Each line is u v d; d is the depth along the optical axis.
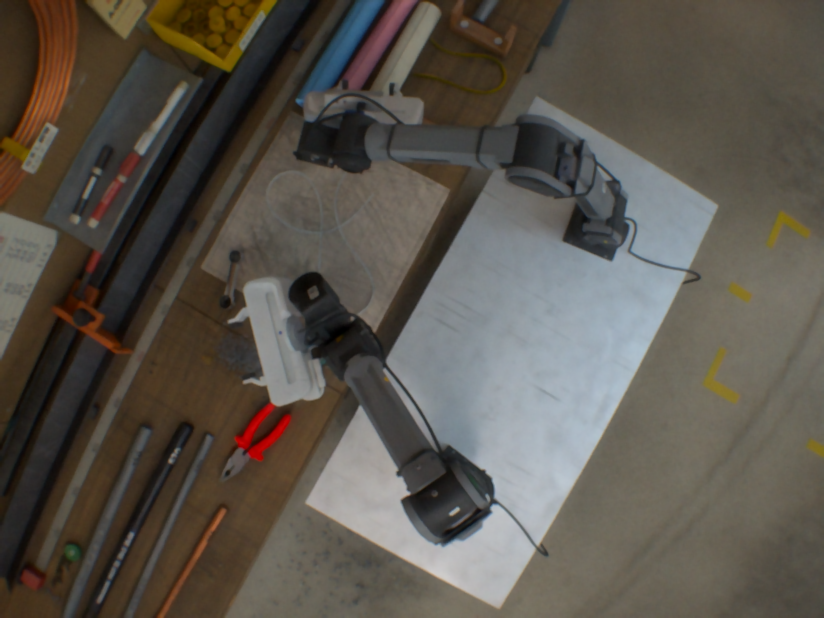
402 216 1.233
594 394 1.195
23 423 1.189
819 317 2.081
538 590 2.035
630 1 2.145
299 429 1.213
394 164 1.238
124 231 1.209
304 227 1.232
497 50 1.230
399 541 1.181
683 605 2.028
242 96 1.241
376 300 1.224
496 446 1.190
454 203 2.105
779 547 2.037
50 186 0.980
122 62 0.990
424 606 2.033
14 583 1.158
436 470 0.781
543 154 0.831
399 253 1.229
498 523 1.182
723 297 2.086
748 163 2.111
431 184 1.236
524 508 1.184
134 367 1.217
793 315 2.082
